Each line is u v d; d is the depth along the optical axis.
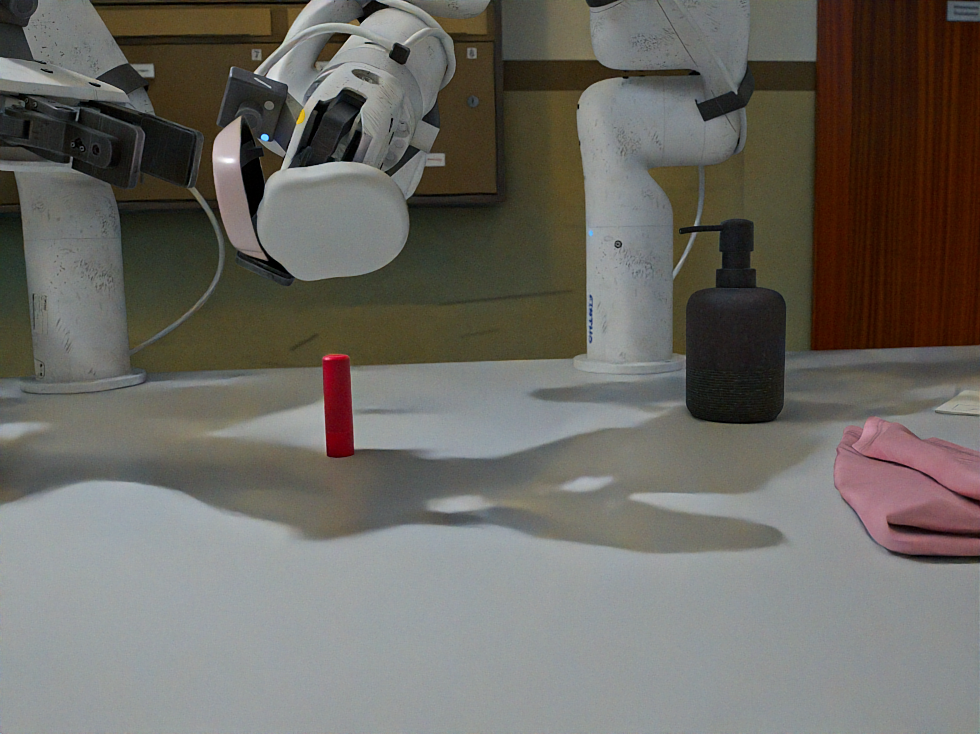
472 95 1.606
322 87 0.510
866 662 0.296
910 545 0.384
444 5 0.696
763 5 1.782
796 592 0.356
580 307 1.830
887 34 2.042
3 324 1.726
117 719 0.269
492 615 0.342
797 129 1.823
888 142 2.076
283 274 0.467
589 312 0.985
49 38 0.785
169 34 1.527
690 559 0.396
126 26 1.530
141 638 0.326
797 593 0.355
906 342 2.147
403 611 0.347
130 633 0.330
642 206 0.935
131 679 0.294
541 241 1.805
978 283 2.145
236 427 0.710
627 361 0.958
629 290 0.947
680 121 0.919
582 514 0.466
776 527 0.437
